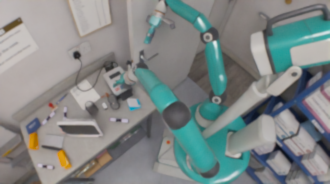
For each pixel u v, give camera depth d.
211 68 0.711
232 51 2.562
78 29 0.727
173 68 1.636
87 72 1.019
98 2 0.696
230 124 0.912
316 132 0.815
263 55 0.277
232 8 2.070
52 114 0.843
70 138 0.799
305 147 0.795
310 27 0.199
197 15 0.619
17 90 0.665
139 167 1.554
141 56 1.026
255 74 2.414
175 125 0.438
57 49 0.732
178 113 0.433
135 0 0.655
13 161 0.837
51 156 0.720
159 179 1.509
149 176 1.515
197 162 0.516
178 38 1.247
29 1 0.448
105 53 1.050
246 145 0.666
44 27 0.588
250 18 1.944
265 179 1.375
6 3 0.373
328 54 0.193
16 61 0.567
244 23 2.070
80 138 0.810
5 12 0.391
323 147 0.949
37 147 0.723
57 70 0.825
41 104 0.860
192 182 1.522
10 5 0.392
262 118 0.599
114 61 1.145
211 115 0.828
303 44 0.212
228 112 0.541
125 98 0.927
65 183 0.843
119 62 1.240
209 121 0.847
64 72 0.880
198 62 2.485
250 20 1.963
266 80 0.341
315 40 0.193
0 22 0.398
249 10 1.879
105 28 0.891
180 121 0.434
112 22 0.895
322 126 0.626
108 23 0.849
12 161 0.834
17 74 0.614
